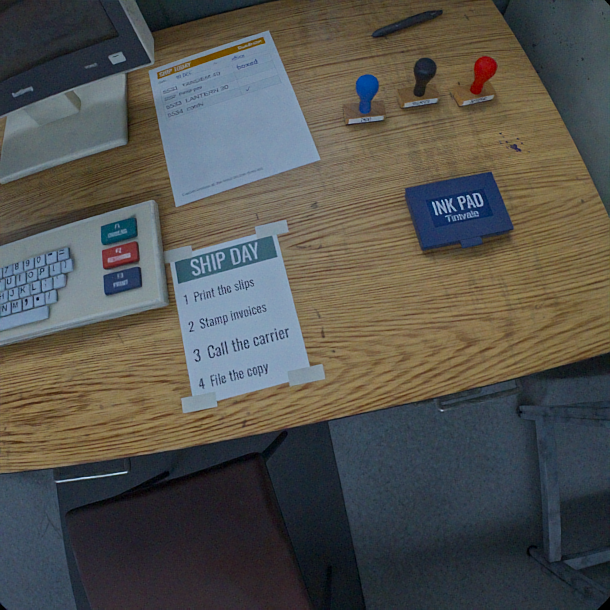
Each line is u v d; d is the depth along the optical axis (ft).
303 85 1.787
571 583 2.428
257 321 1.508
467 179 1.534
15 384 1.528
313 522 3.476
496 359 1.396
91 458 1.425
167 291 1.542
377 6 1.897
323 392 1.420
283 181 1.660
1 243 1.716
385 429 3.650
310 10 1.924
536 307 1.431
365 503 3.494
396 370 1.418
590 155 2.038
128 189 1.720
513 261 1.485
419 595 3.234
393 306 1.480
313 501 3.525
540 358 1.382
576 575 2.484
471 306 1.455
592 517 3.245
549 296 1.437
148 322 1.547
